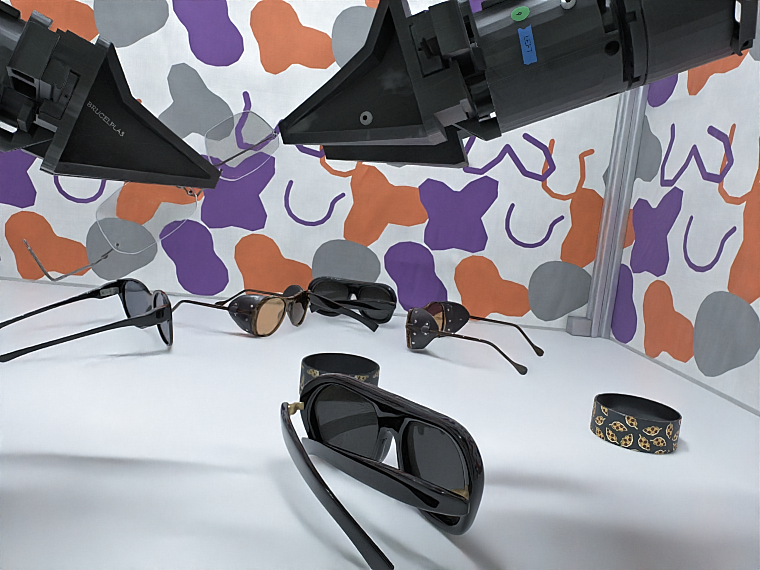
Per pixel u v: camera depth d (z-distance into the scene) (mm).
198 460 330
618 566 267
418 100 210
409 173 834
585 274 866
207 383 466
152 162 273
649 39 226
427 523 287
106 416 379
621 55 230
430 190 838
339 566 245
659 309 721
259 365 531
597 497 334
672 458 407
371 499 305
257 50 801
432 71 207
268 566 241
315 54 805
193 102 807
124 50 794
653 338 729
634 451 413
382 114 242
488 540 277
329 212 837
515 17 236
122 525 259
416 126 220
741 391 559
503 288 863
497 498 321
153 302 585
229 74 804
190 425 378
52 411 378
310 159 825
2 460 307
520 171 840
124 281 626
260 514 280
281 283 848
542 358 679
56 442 334
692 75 697
